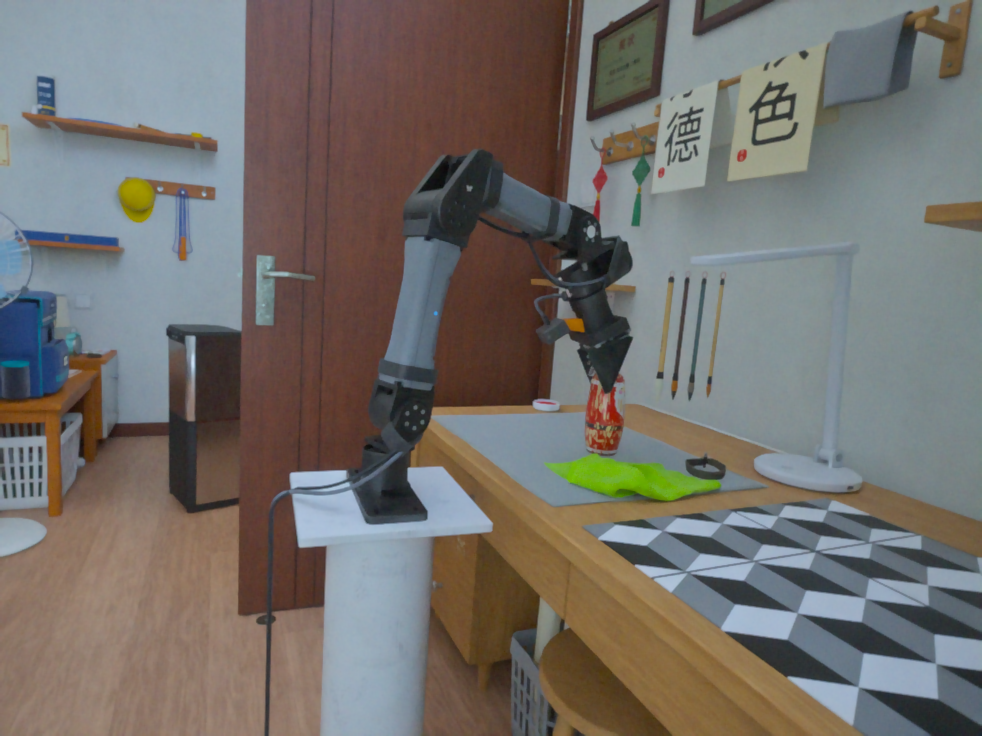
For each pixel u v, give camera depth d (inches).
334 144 66.80
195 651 64.39
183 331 95.40
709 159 53.10
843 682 18.05
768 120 42.94
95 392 120.54
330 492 29.63
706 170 48.36
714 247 52.49
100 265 131.16
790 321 45.46
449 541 63.80
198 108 133.74
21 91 121.29
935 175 36.32
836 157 42.16
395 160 69.43
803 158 40.48
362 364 71.74
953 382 35.35
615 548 26.22
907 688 17.98
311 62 64.69
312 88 65.12
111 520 94.39
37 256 126.54
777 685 17.81
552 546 30.03
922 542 29.40
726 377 51.15
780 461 39.67
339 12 64.91
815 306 43.56
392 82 67.98
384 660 30.75
